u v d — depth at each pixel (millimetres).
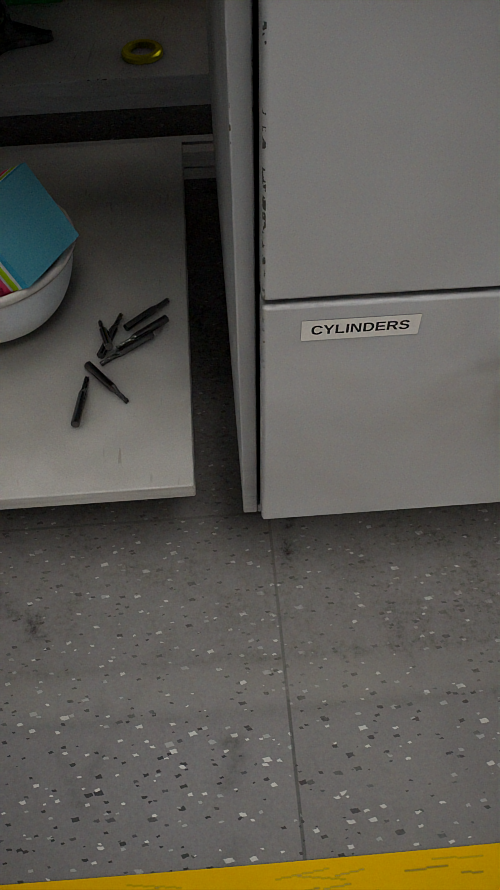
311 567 787
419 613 753
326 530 814
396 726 687
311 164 336
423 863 618
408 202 357
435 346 442
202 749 678
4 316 646
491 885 608
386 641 736
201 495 844
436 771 663
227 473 861
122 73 989
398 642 736
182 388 680
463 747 674
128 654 733
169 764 671
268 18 282
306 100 311
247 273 409
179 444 642
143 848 630
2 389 684
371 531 812
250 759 672
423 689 707
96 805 651
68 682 718
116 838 635
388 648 732
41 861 625
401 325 425
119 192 864
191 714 697
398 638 738
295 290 398
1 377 693
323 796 652
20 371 697
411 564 787
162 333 723
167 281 769
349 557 793
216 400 928
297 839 632
